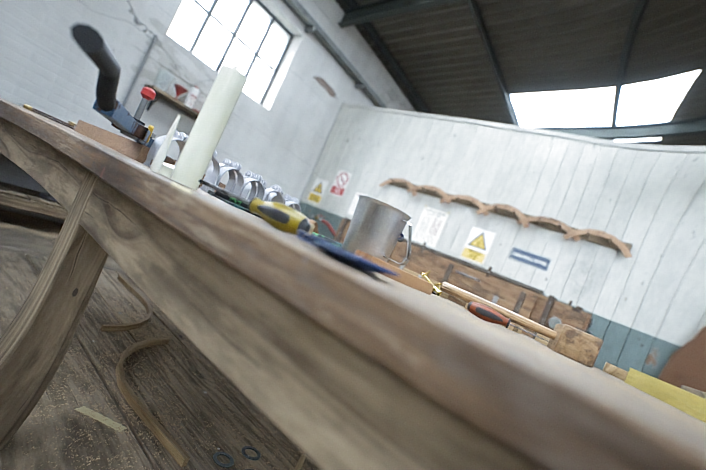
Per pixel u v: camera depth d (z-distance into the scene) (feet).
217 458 3.130
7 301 4.141
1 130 4.031
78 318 2.501
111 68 1.588
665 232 9.805
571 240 10.973
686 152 10.087
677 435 0.575
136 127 2.779
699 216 9.610
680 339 9.181
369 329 0.822
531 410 0.616
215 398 4.073
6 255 5.302
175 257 1.607
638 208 10.238
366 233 2.404
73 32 1.344
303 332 1.126
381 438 0.912
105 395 3.255
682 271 9.458
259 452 3.460
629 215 10.308
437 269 11.213
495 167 12.847
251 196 3.885
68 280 2.383
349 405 0.981
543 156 12.052
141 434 2.991
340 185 16.483
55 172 2.880
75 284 2.423
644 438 0.540
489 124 13.341
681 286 9.395
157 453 2.870
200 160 2.139
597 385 0.842
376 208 2.399
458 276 10.815
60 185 2.734
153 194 1.521
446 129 14.297
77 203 2.431
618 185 10.644
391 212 2.394
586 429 0.570
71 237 2.335
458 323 0.842
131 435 2.932
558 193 11.512
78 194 2.465
